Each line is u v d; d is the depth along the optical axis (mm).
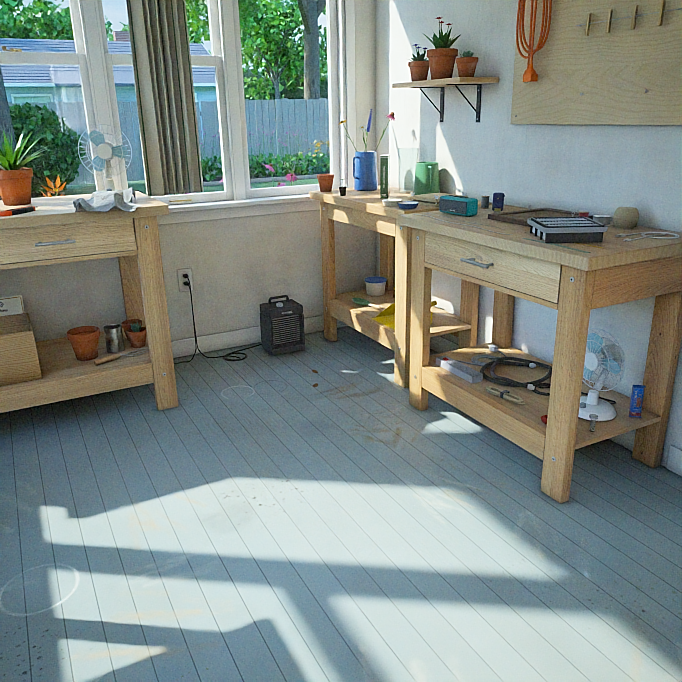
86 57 2780
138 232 2476
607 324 2329
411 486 2132
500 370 2543
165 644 1515
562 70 2293
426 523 1938
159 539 1893
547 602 1617
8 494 2140
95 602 1652
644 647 1475
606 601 1616
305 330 3636
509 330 2768
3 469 2294
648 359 2144
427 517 1967
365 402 2760
